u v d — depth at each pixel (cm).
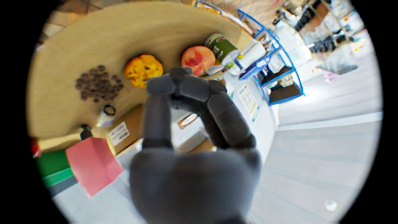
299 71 106.6
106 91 5.2
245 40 21.3
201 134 59.0
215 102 5.9
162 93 5.6
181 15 5.1
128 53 5.3
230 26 11.2
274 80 72.0
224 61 17.2
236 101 83.7
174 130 52.0
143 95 18.4
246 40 21.5
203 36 12.6
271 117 126.8
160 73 13.3
